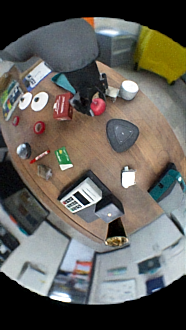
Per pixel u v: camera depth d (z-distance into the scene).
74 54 0.058
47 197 0.386
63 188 0.362
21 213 1.204
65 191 0.336
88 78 0.121
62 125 0.315
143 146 0.294
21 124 0.337
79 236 1.635
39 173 0.332
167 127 0.264
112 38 0.279
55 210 0.395
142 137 0.289
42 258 0.733
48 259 0.793
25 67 0.221
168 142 0.275
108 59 0.747
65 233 1.678
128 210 0.346
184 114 0.905
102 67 0.245
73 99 0.167
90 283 0.584
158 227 1.097
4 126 0.358
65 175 0.349
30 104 0.313
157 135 0.278
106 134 0.299
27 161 0.365
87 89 0.165
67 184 0.355
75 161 0.333
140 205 0.335
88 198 0.289
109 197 0.303
